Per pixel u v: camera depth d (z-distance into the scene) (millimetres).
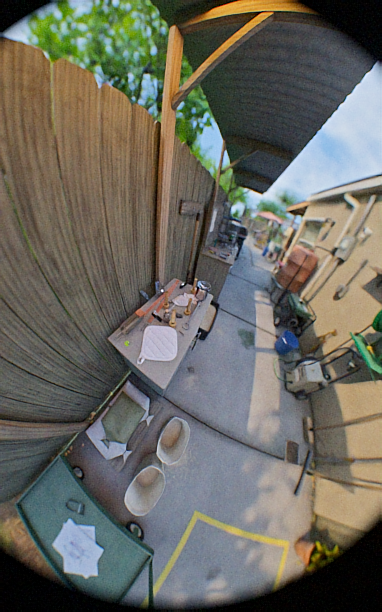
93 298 485
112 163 301
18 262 191
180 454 454
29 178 140
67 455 409
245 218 9956
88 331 511
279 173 1094
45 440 313
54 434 330
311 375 722
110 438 521
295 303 1389
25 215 170
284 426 656
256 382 1049
